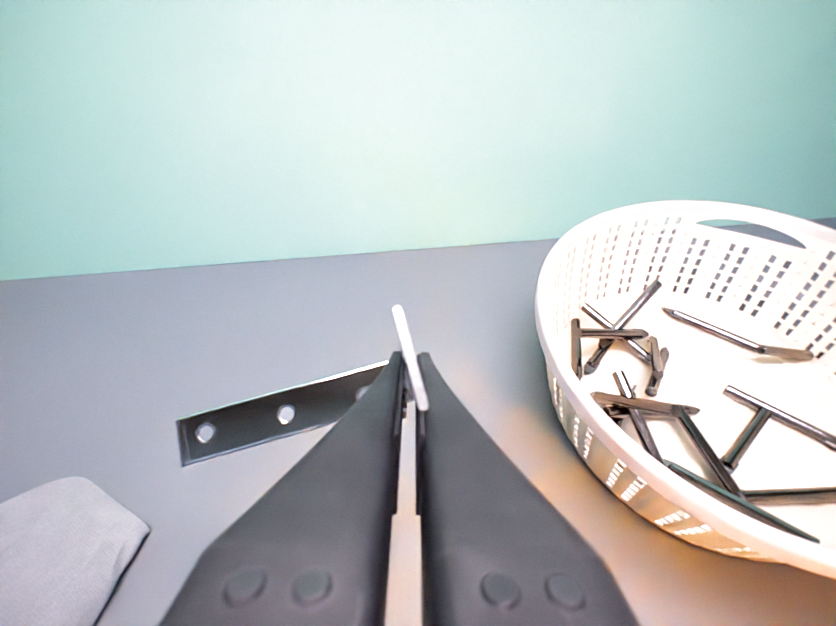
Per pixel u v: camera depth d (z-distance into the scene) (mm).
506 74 459
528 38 440
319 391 164
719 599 246
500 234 596
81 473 312
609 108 501
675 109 515
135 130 439
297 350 420
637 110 508
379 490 65
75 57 392
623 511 288
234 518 285
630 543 271
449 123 484
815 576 256
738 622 237
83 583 237
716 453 322
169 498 296
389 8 404
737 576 256
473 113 481
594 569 51
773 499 283
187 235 524
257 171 486
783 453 322
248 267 550
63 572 236
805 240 405
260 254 558
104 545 254
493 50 442
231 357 412
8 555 233
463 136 496
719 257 454
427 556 58
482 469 72
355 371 167
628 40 456
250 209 515
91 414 356
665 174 573
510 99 477
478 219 574
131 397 371
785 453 322
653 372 350
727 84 504
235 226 526
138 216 499
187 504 293
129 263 537
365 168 503
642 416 318
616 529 278
